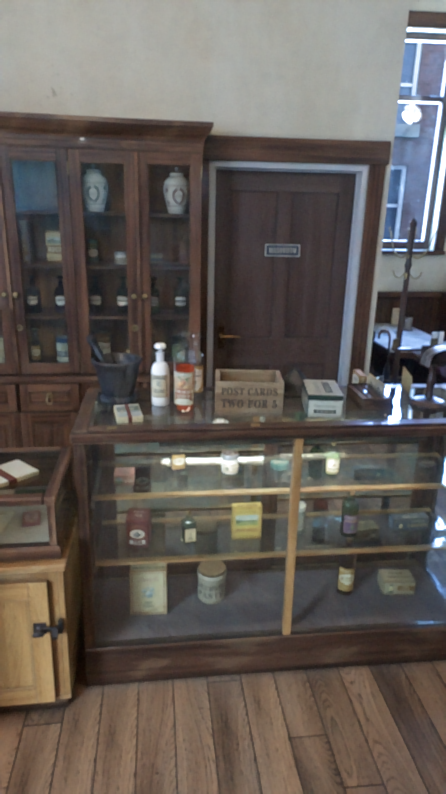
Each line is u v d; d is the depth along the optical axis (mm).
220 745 2046
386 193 3490
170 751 2021
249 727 2118
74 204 3046
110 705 2196
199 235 3170
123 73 3130
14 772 1941
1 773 1938
